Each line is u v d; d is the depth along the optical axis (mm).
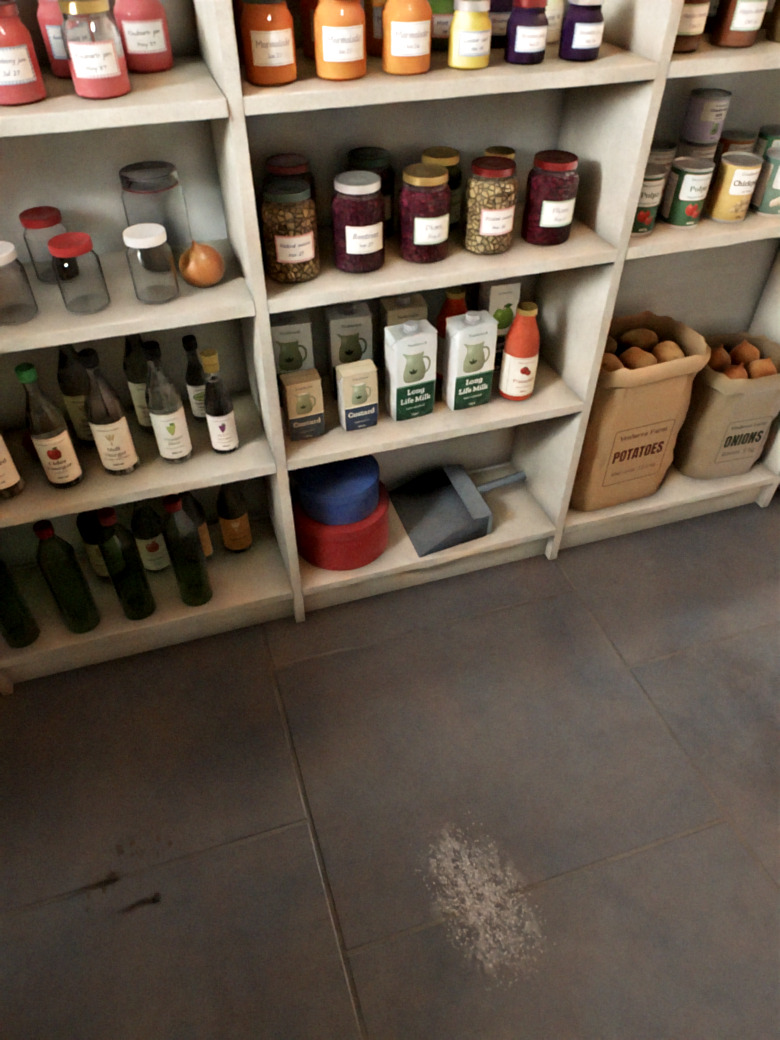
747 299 1926
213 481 1425
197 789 1480
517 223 1453
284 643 1745
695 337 1720
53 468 1352
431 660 1709
